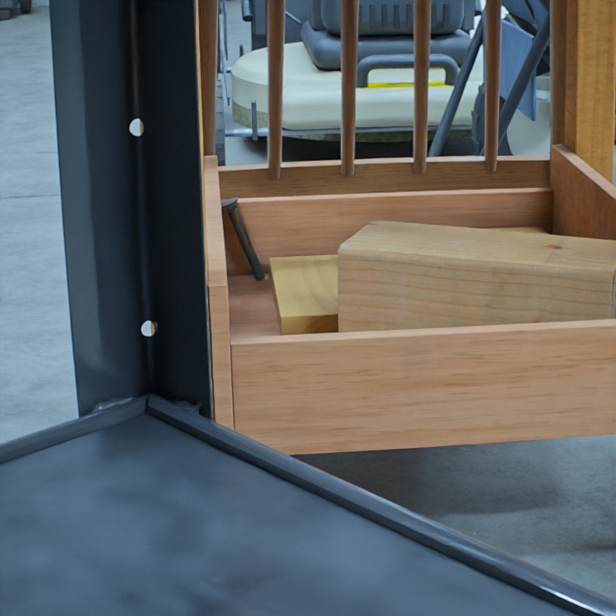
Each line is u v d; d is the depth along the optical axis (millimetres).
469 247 983
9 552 613
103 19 701
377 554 609
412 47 2140
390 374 876
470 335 872
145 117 727
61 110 697
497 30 1270
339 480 666
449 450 1171
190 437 734
